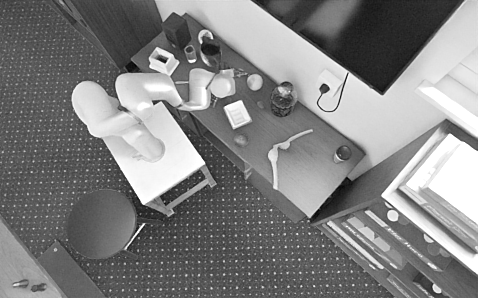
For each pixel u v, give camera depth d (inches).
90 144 83.92
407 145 46.15
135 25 79.27
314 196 56.32
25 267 47.97
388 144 51.54
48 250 75.71
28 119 86.72
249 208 77.52
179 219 77.30
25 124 86.30
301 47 49.00
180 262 74.33
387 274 68.86
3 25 96.42
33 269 47.85
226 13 57.88
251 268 73.41
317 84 50.27
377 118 48.46
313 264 73.21
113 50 79.47
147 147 52.91
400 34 30.27
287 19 41.00
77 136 84.73
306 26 39.31
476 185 31.44
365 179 55.79
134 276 73.76
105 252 58.36
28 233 77.54
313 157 58.46
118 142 60.08
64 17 91.29
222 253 74.61
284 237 75.21
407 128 45.08
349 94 49.07
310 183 57.04
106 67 90.78
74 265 74.49
